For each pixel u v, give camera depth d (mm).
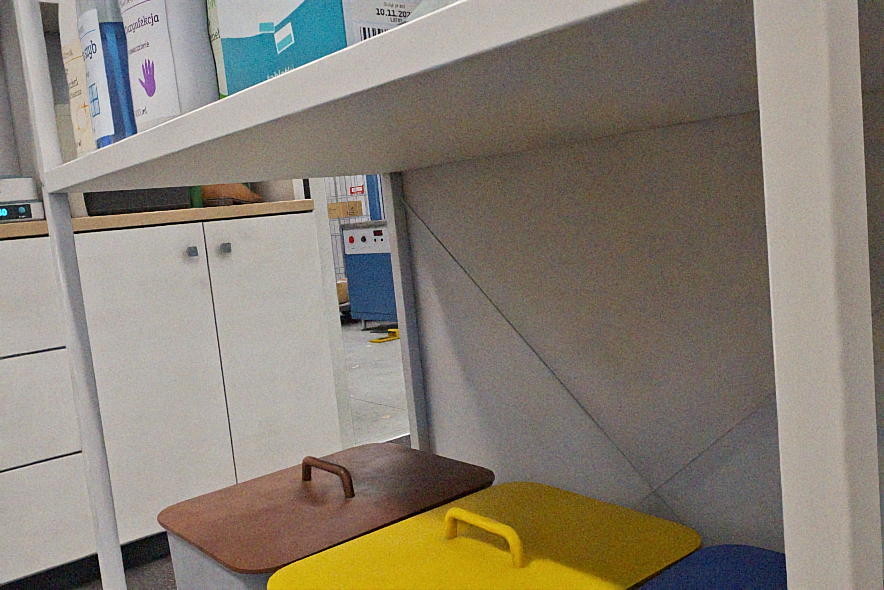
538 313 1036
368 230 5686
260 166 823
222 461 2153
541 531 785
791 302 244
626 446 954
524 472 1101
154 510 2041
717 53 395
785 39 234
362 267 5808
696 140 823
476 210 1100
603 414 975
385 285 5614
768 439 809
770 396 781
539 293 1029
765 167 245
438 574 715
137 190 2044
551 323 1020
